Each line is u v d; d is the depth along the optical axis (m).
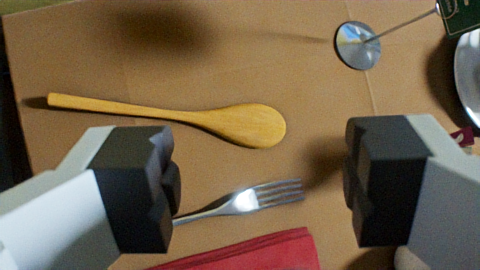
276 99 0.396
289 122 0.398
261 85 0.392
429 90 0.454
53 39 0.338
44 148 0.332
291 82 0.401
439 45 0.464
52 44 0.337
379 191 0.055
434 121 0.061
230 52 0.385
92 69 0.347
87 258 0.057
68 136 0.338
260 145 0.381
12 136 0.988
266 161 0.389
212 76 0.379
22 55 0.329
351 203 0.069
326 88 0.412
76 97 0.330
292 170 0.397
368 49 0.420
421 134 0.057
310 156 0.403
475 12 0.269
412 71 0.448
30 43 0.332
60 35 0.340
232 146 0.381
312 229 0.400
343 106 0.417
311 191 0.401
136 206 0.058
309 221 0.399
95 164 0.056
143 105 0.359
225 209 0.363
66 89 0.340
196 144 0.371
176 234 0.361
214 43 0.381
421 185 0.054
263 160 0.389
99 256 0.059
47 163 0.332
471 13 0.273
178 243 0.361
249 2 0.394
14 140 0.989
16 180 0.985
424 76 0.453
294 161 0.398
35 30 0.333
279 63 0.399
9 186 0.799
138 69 0.359
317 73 0.410
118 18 0.356
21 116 0.327
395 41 0.443
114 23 0.355
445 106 0.460
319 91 0.410
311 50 0.410
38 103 0.332
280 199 0.391
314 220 0.401
